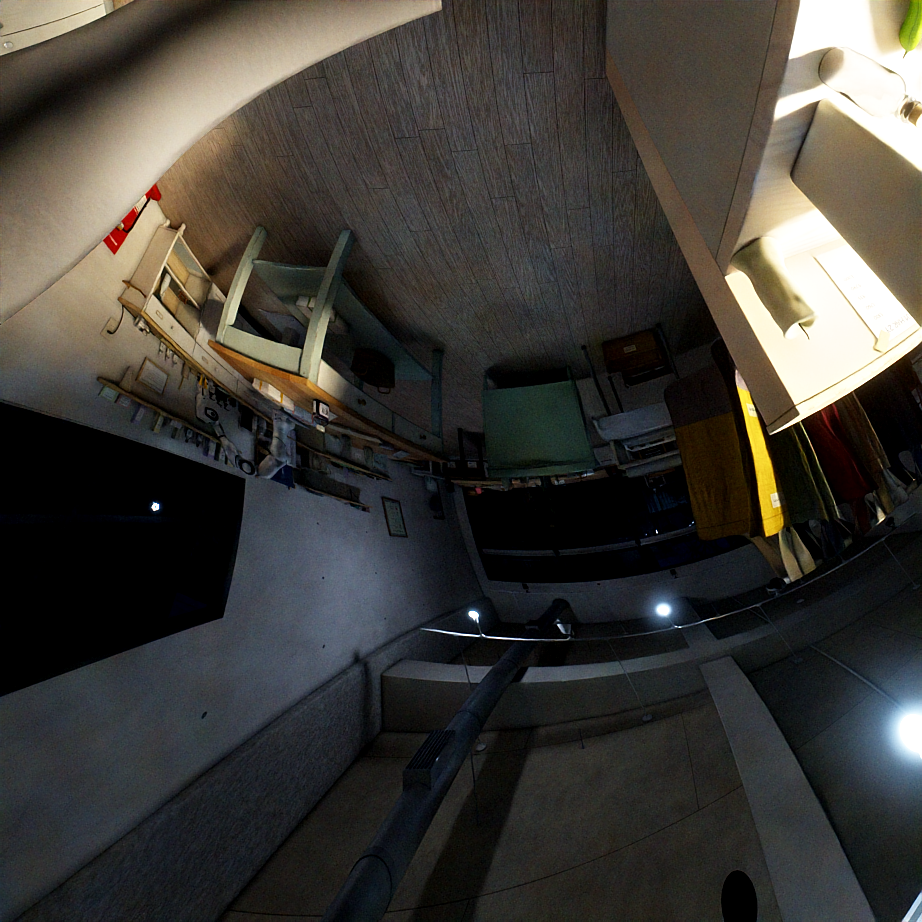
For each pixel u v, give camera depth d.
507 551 1.989
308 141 0.891
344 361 1.190
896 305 0.364
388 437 0.742
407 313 1.441
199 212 0.640
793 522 0.314
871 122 0.278
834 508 0.257
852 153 0.270
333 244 1.101
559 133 1.262
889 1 0.282
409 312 1.442
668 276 1.951
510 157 1.237
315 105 0.857
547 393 1.963
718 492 0.393
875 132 0.257
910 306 0.201
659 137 0.628
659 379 2.915
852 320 0.351
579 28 1.105
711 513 0.356
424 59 0.962
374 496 1.149
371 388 1.733
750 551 2.524
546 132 1.241
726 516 0.343
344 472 0.998
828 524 0.270
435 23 0.927
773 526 0.248
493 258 1.446
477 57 1.027
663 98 0.589
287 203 0.930
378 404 0.810
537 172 1.309
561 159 1.318
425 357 1.682
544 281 1.631
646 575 2.044
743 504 0.358
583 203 1.461
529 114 1.185
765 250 0.368
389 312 1.397
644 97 0.709
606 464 3.785
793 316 0.299
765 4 0.292
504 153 1.220
